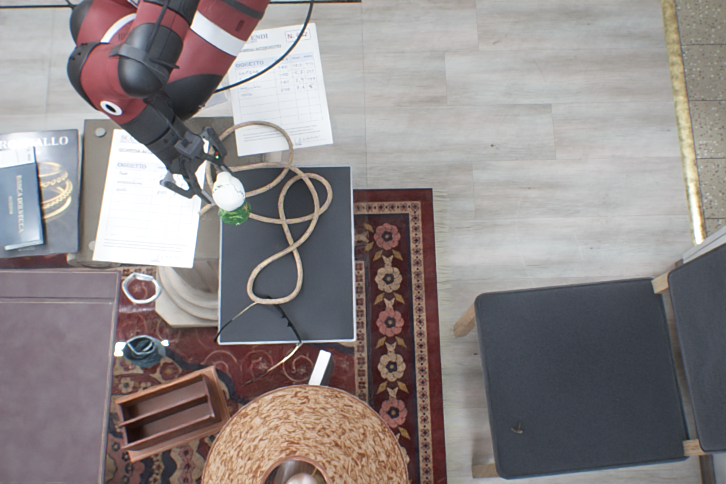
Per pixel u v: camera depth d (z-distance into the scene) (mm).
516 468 1949
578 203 2624
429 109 2693
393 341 2496
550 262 2573
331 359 1558
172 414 1677
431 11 2783
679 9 2804
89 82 1289
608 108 2707
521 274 2562
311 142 1844
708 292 1785
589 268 2571
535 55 2750
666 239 2600
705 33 2783
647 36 2776
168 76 1257
